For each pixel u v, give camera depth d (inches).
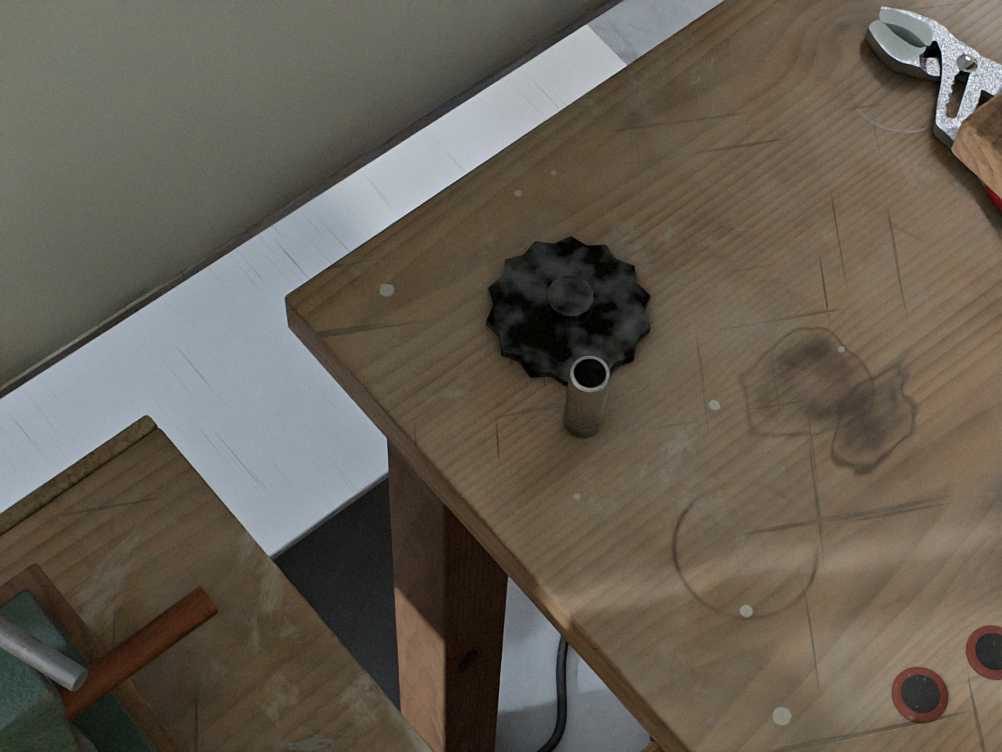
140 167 45.07
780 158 50.20
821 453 46.45
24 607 39.85
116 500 44.89
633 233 48.71
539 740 79.06
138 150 44.54
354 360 46.28
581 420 45.19
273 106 47.07
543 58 83.47
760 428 46.58
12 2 38.13
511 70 55.37
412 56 49.84
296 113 48.00
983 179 27.24
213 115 45.60
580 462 45.68
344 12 46.30
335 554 81.79
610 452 45.88
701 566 44.80
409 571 59.41
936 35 51.88
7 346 46.55
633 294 47.62
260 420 74.38
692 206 49.25
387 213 79.15
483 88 55.00
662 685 43.40
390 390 46.02
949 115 51.39
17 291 45.22
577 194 49.06
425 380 46.24
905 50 51.54
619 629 43.90
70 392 74.09
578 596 44.15
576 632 44.12
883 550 45.46
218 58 44.13
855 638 44.39
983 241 49.68
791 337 47.81
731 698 43.43
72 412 73.72
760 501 45.71
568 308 46.62
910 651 44.38
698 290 48.15
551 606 44.45
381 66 49.16
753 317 47.96
